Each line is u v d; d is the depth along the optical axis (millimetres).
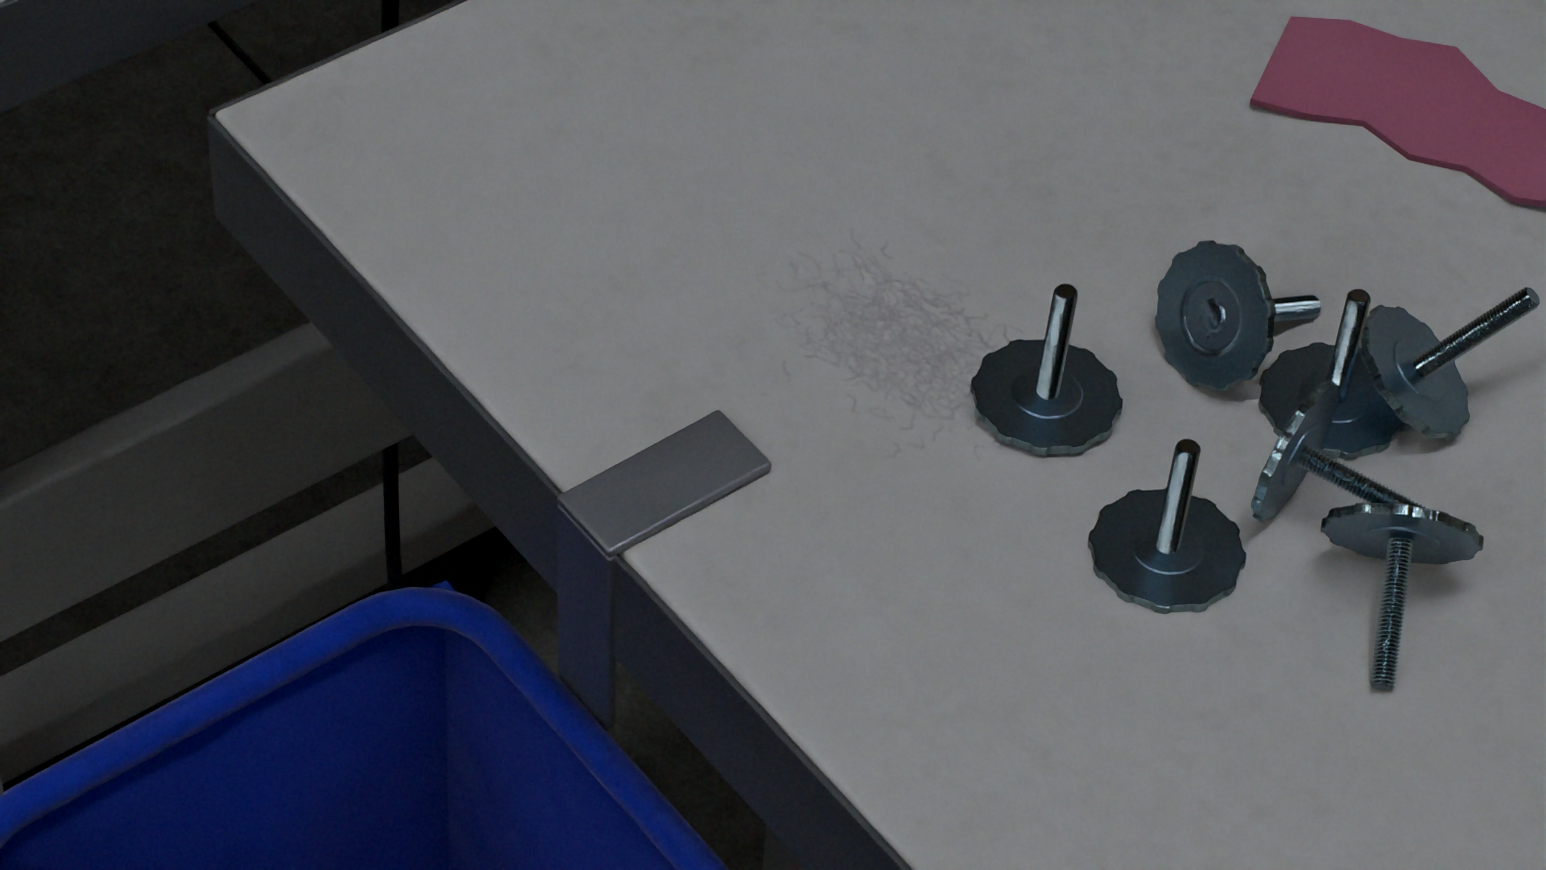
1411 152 943
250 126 929
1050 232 919
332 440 1448
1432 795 804
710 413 870
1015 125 945
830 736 806
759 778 827
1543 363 897
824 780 799
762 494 854
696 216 916
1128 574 839
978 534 849
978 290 903
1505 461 874
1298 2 985
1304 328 901
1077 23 974
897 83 954
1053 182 931
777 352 885
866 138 939
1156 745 809
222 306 1922
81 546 1389
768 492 854
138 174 1986
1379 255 920
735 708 820
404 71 946
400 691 936
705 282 900
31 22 968
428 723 953
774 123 941
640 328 888
